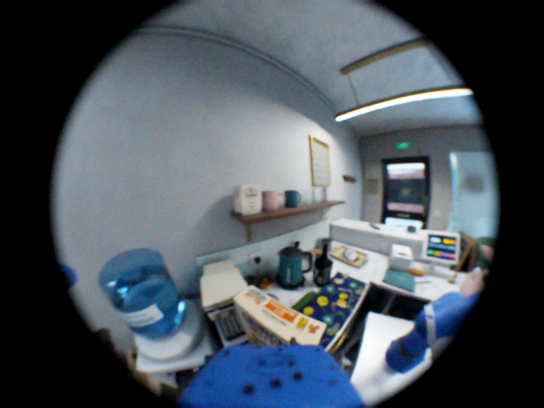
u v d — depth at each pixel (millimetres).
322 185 968
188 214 420
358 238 889
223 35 276
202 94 373
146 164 290
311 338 111
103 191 168
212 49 303
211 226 484
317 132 934
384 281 418
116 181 208
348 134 1500
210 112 419
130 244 252
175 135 347
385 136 1518
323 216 1047
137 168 266
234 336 245
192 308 290
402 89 478
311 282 578
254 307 186
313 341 105
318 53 464
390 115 985
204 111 401
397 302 312
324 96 1023
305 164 841
